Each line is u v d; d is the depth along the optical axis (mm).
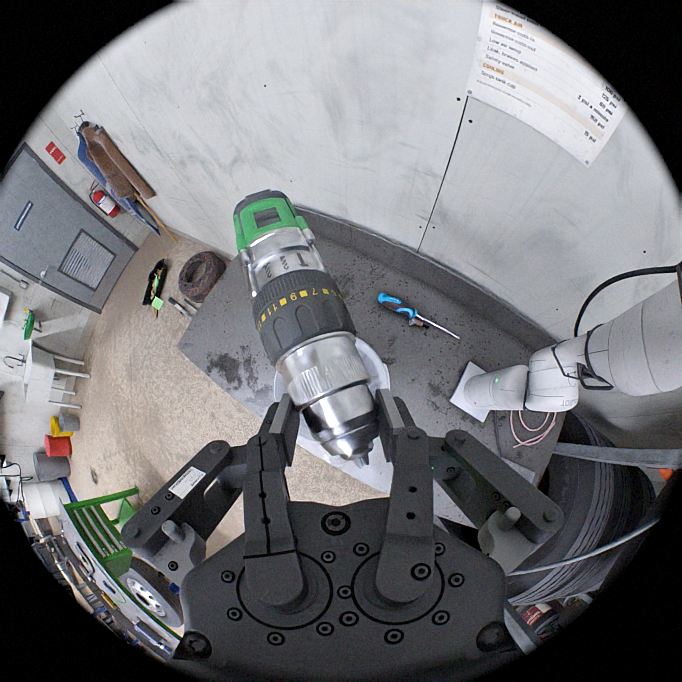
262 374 607
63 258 1119
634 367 79
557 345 227
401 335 604
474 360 568
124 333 1750
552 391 233
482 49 81
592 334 152
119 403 1550
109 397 1576
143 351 1666
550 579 189
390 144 329
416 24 84
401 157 346
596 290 136
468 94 163
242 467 75
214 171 663
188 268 1661
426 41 108
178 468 1366
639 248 123
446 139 261
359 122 309
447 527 824
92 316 1773
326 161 445
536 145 167
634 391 81
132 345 1699
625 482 244
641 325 71
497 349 568
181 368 1587
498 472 55
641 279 149
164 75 216
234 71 234
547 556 258
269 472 62
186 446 1415
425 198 410
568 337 436
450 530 792
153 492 1303
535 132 150
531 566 278
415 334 602
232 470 74
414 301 627
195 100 327
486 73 114
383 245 598
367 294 644
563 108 83
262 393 593
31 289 816
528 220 293
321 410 102
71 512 489
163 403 1520
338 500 1257
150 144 577
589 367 151
